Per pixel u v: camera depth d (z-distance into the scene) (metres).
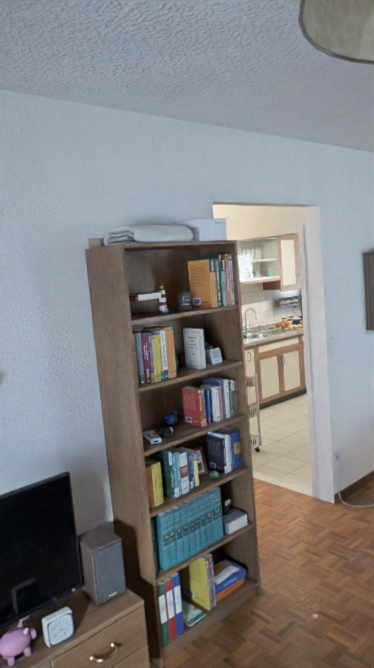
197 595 2.714
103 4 1.520
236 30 1.760
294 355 6.863
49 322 2.298
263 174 3.212
